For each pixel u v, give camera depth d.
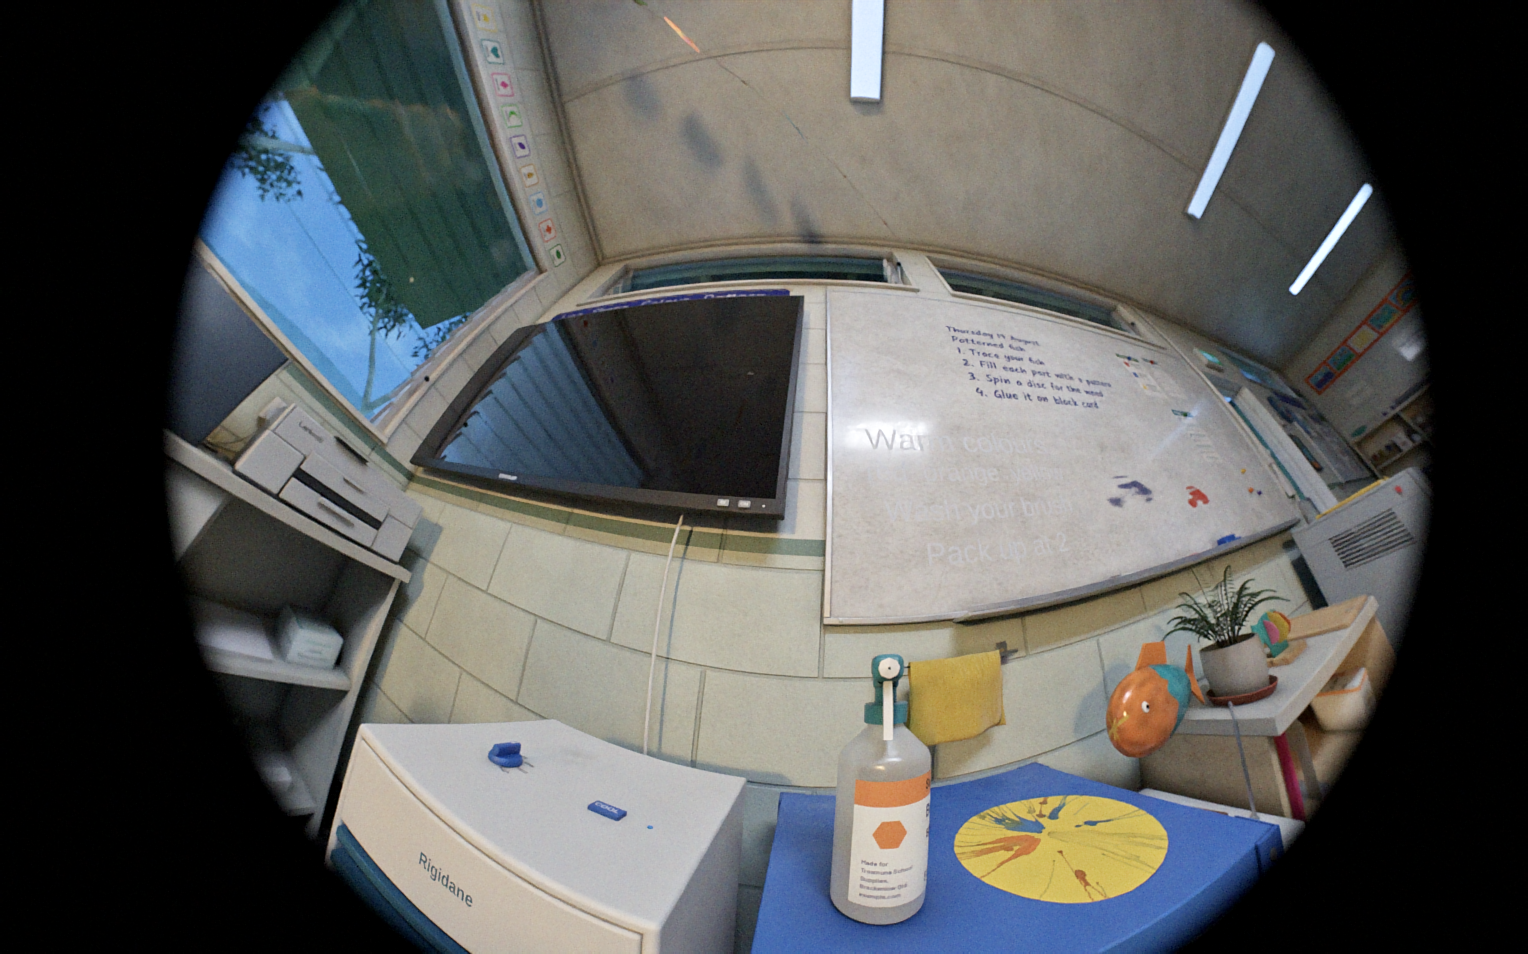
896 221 1.610
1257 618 0.280
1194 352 1.221
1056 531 0.565
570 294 1.521
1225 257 0.984
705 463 0.635
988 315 1.159
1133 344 1.145
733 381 0.790
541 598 0.499
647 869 0.076
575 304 1.402
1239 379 1.093
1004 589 0.503
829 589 0.531
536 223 1.149
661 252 1.783
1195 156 0.644
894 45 0.793
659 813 0.142
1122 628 0.405
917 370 0.907
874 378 0.883
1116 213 1.169
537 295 1.311
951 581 0.527
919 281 1.369
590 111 1.007
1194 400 0.867
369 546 0.322
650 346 0.916
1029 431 0.752
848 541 0.591
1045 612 0.469
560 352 0.951
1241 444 0.673
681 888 0.068
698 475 0.616
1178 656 0.321
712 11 0.673
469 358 0.941
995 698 0.339
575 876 0.053
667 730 0.371
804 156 1.345
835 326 1.058
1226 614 0.205
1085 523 0.567
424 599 0.432
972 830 0.145
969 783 0.250
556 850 0.065
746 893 0.186
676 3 0.614
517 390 0.831
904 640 0.476
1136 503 0.579
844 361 0.932
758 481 0.607
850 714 0.399
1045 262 1.605
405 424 0.648
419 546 0.522
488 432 0.711
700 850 0.106
